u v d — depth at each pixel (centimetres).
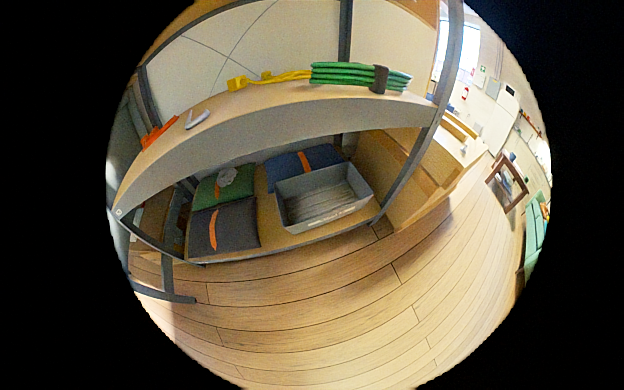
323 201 48.5
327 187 53.7
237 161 57.9
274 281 38.7
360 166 68.1
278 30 23.3
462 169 18.6
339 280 40.6
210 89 28.6
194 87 23.7
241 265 40.7
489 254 32.4
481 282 23.4
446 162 23.7
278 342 20.9
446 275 35.2
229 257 32.7
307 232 41.6
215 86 29.0
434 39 29.4
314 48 33.4
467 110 184.3
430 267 39.9
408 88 57.9
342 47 34.0
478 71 87.9
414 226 54.2
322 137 68.0
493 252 31.7
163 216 26.9
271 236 39.8
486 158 113.2
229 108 10.7
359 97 11.5
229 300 29.0
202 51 15.3
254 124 9.8
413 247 47.5
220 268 37.4
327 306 33.7
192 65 16.7
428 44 33.4
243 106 10.3
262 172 58.9
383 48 37.4
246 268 40.3
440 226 52.7
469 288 25.2
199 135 7.7
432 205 49.3
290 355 17.0
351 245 49.9
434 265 40.1
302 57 35.1
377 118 14.1
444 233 49.8
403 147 36.6
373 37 32.6
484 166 95.8
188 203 56.1
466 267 34.1
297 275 41.3
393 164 43.8
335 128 13.4
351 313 31.6
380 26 27.7
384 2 15.6
